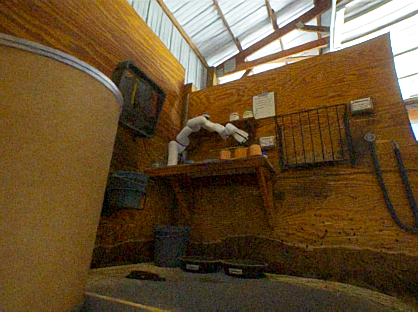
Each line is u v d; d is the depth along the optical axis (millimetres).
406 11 2770
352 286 1528
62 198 760
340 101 1972
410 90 3924
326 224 1733
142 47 2410
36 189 710
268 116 2234
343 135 1874
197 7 3115
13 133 720
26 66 796
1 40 806
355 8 2652
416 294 1461
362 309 1095
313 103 2080
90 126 886
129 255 1925
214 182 2260
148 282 1294
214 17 3290
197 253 2152
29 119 748
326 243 1695
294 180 1945
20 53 806
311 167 1912
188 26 3329
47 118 775
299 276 1709
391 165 1663
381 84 1866
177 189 2134
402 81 3780
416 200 1557
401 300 1459
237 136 1957
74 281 783
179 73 3025
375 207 1627
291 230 1834
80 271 813
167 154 2562
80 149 837
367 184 1690
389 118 1763
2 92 751
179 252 1929
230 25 3473
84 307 857
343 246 1641
